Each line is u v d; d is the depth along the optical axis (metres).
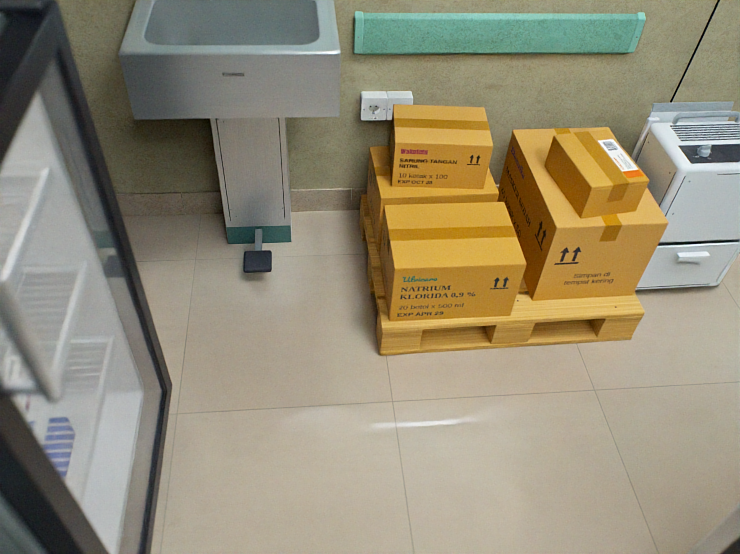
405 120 1.938
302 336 2.013
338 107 1.623
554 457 1.771
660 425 1.856
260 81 1.552
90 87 1.983
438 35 1.944
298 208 2.399
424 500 1.670
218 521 1.608
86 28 1.852
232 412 1.819
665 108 2.000
